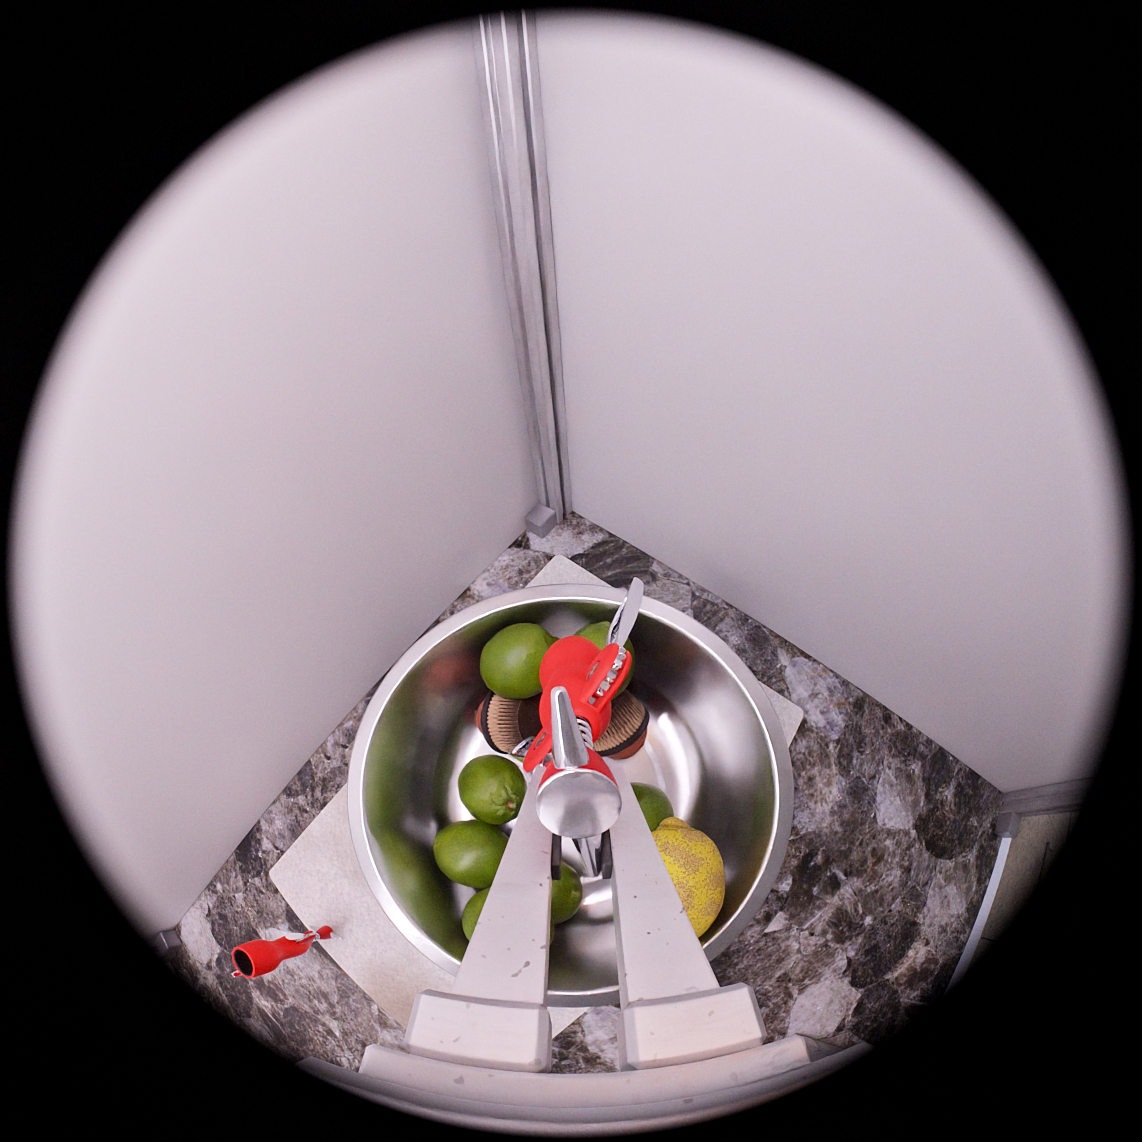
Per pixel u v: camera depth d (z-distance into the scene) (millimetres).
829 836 268
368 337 191
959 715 246
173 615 156
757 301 174
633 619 141
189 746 188
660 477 350
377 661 371
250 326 126
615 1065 150
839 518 244
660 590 432
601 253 209
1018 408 93
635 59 75
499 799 263
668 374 260
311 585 256
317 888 252
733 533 337
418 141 115
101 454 83
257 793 277
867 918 204
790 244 133
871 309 130
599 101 107
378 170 115
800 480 248
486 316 254
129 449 97
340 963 204
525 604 310
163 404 105
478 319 251
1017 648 161
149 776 151
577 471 430
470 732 349
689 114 95
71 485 72
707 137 104
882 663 299
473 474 352
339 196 112
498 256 223
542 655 281
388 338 203
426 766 310
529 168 162
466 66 85
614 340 265
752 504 298
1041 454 93
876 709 332
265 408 162
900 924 186
